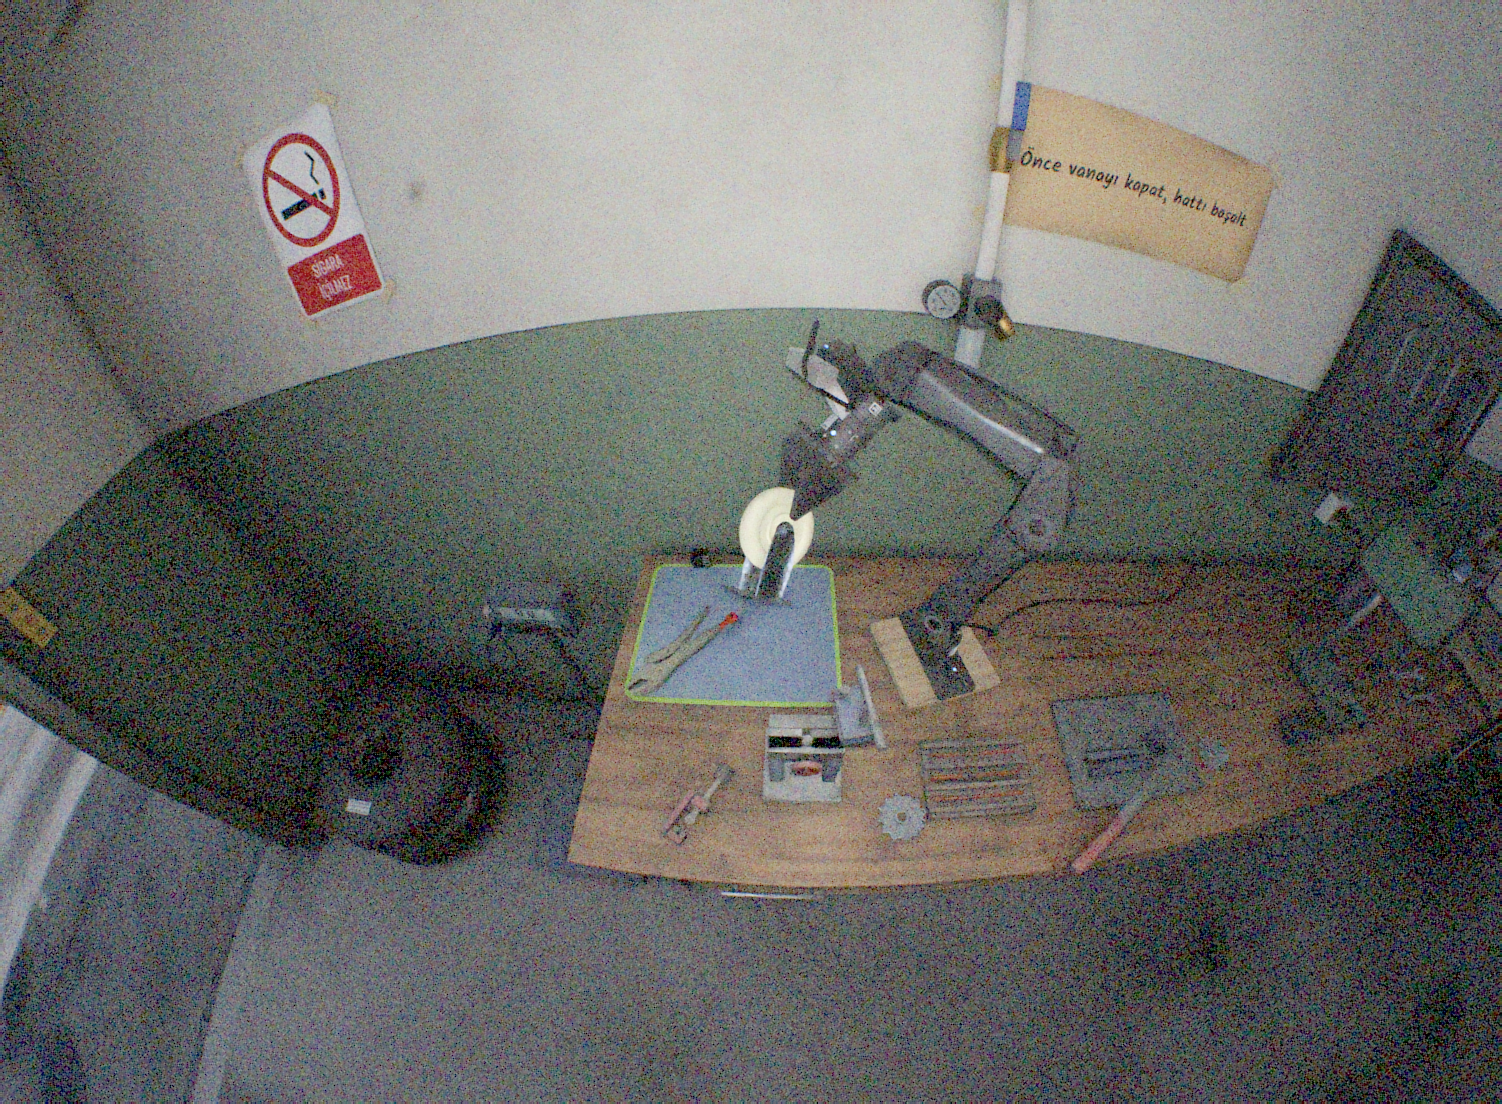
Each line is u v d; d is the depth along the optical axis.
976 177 0.462
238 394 0.701
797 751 0.559
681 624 0.880
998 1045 0.845
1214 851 1.092
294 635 1.375
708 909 1.202
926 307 0.562
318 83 0.312
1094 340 0.604
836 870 0.571
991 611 0.871
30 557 0.394
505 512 0.973
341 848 1.230
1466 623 0.305
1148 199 0.423
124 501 0.680
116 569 0.663
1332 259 0.373
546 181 0.489
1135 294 0.533
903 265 0.568
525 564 1.105
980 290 0.536
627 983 1.039
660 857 0.591
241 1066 0.560
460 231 0.530
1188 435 0.695
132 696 0.688
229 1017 0.666
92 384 0.521
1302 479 0.686
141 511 0.741
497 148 0.446
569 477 0.893
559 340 0.677
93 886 0.742
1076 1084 0.710
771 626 0.869
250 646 1.164
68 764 1.112
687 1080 0.845
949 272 0.567
